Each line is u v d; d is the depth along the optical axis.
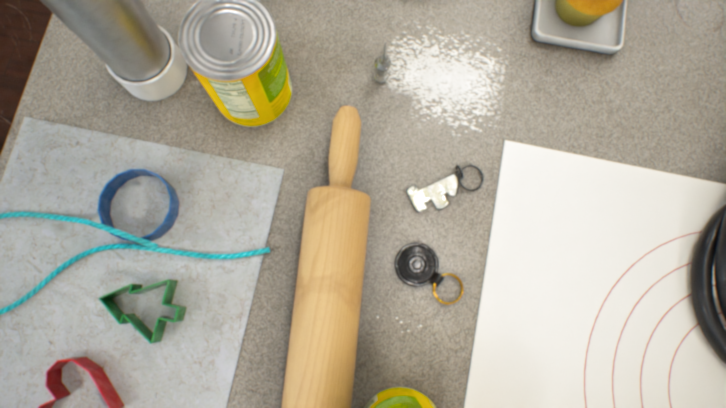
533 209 0.454
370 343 0.430
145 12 0.392
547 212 0.454
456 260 0.445
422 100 0.475
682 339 0.434
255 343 0.428
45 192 0.450
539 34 0.476
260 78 0.384
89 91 0.471
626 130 0.473
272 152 0.462
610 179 0.461
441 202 0.452
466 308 0.437
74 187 0.451
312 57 0.482
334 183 0.421
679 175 0.463
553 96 0.478
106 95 0.470
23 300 0.426
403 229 0.450
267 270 0.440
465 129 0.470
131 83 0.436
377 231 0.449
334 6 0.493
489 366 0.426
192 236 0.444
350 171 0.423
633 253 0.448
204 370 0.422
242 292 0.435
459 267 0.444
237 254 0.437
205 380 0.420
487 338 0.431
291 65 0.480
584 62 0.486
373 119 0.470
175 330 0.428
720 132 0.474
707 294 0.425
